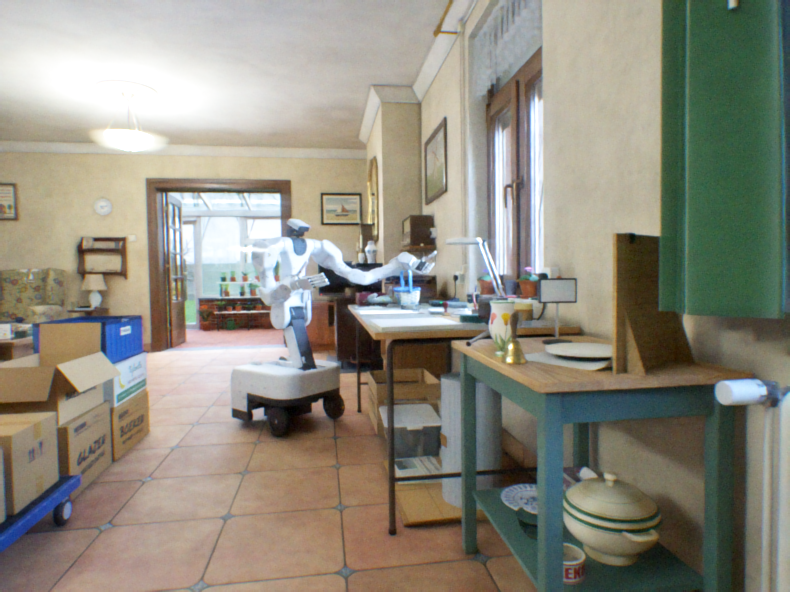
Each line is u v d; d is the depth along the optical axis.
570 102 1.884
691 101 0.884
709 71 0.865
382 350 4.607
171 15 3.264
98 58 3.877
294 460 2.548
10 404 2.069
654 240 1.163
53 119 5.313
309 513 1.971
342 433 2.979
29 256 6.241
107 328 2.563
